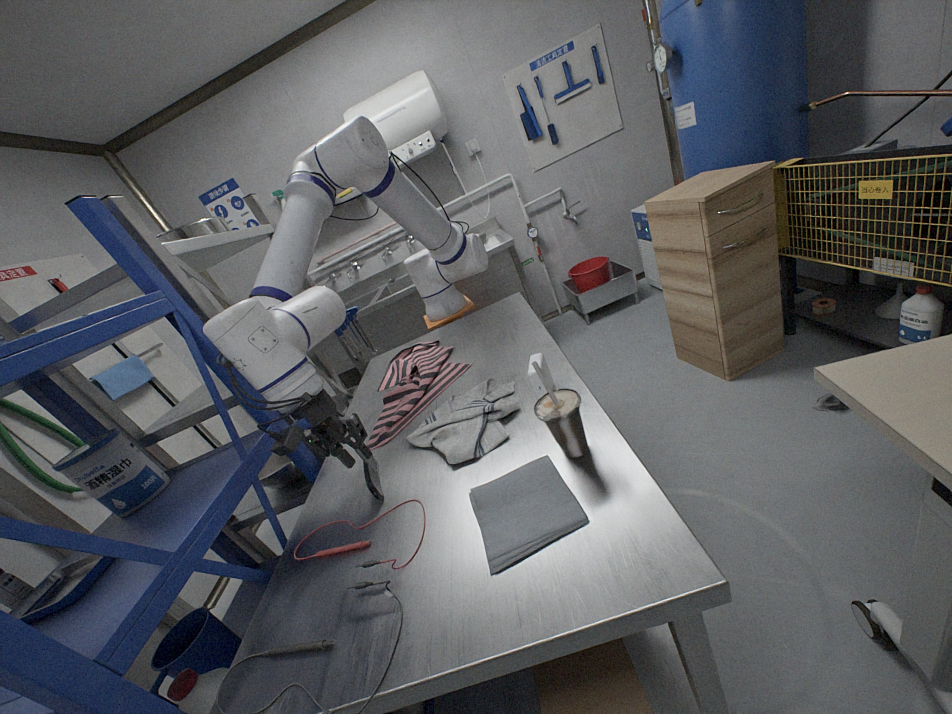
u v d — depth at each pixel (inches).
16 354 18.64
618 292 102.42
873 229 47.12
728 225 54.33
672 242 61.85
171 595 20.70
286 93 92.46
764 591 39.08
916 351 22.28
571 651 15.99
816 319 62.14
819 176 48.01
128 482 30.87
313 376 26.15
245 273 110.44
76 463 28.82
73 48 61.64
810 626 35.40
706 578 15.02
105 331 23.22
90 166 89.33
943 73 46.87
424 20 88.21
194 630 32.99
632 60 94.41
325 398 26.79
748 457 52.38
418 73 83.08
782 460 49.97
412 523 24.71
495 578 18.90
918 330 48.47
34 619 22.74
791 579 38.97
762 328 62.96
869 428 48.67
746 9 51.75
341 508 29.47
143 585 21.27
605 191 107.48
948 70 46.33
